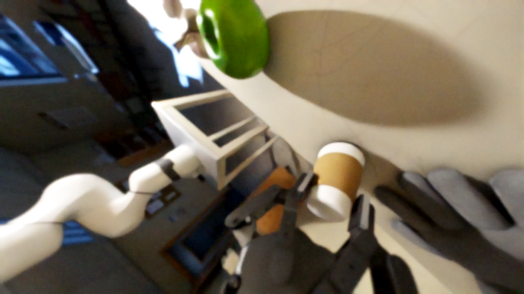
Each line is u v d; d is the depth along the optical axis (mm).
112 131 2649
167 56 1637
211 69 221
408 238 182
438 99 99
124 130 2825
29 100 1754
